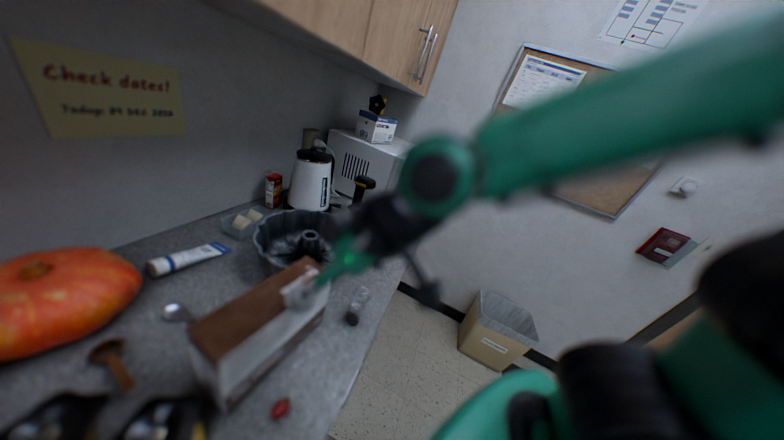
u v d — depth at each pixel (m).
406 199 0.181
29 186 0.363
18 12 0.299
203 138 0.573
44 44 0.323
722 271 0.161
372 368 1.298
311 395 0.372
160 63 0.444
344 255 0.232
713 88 0.105
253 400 0.345
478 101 1.198
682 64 0.108
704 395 0.161
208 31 0.492
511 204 0.165
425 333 1.607
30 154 0.352
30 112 0.337
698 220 1.066
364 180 0.802
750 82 0.100
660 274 1.200
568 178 0.146
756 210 0.986
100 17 0.359
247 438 0.310
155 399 0.248
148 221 0.537
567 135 0.132
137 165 0.476
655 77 0.112
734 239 1.046
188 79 0.495
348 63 0.694
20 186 0.356
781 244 0.144
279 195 0.793
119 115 0.420
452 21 1.111
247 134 0.682
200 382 0.329
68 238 0.427
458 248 1.561
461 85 1.198
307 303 0.314
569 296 1.414
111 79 0.393
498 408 0.280
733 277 0.154
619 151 0.125
